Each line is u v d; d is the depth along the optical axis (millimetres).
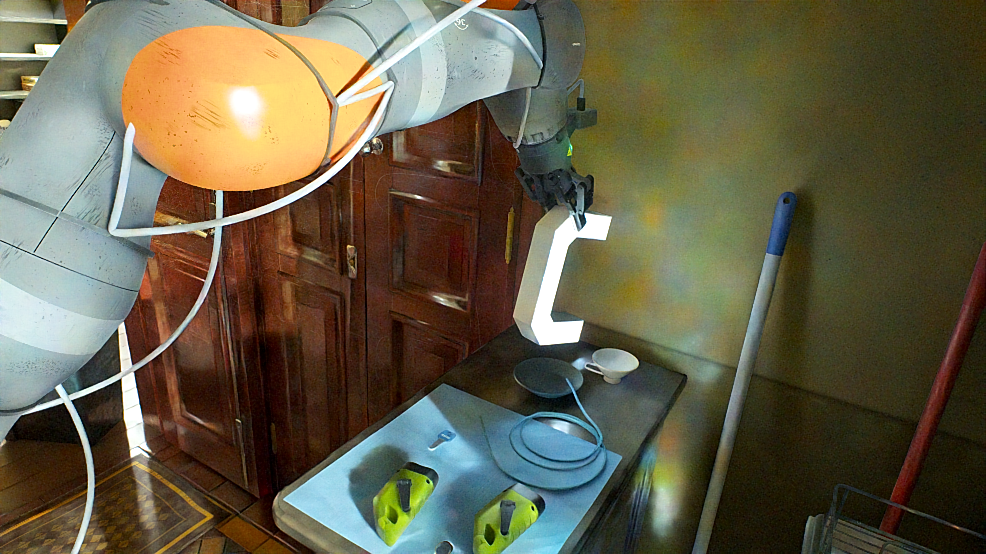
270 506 1971
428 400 966
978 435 905
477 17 605
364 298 1531
